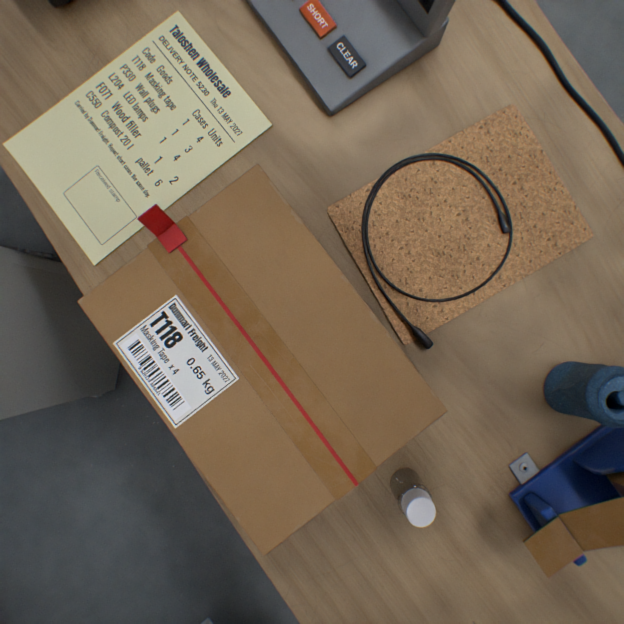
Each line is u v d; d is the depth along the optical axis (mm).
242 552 1392
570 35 1464
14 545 1399
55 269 999
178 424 411
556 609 545
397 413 410
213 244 419
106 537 1397
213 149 574
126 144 575
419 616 546
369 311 415
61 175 574
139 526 1398
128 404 1417
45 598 1390
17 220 1450
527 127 570
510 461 554
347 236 565
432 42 556
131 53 581
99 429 1414
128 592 1388
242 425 411
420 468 555
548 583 546
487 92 577
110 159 574
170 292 418
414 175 569
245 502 408
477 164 569
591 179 571
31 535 1400
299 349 414
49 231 573
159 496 1402
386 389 411
